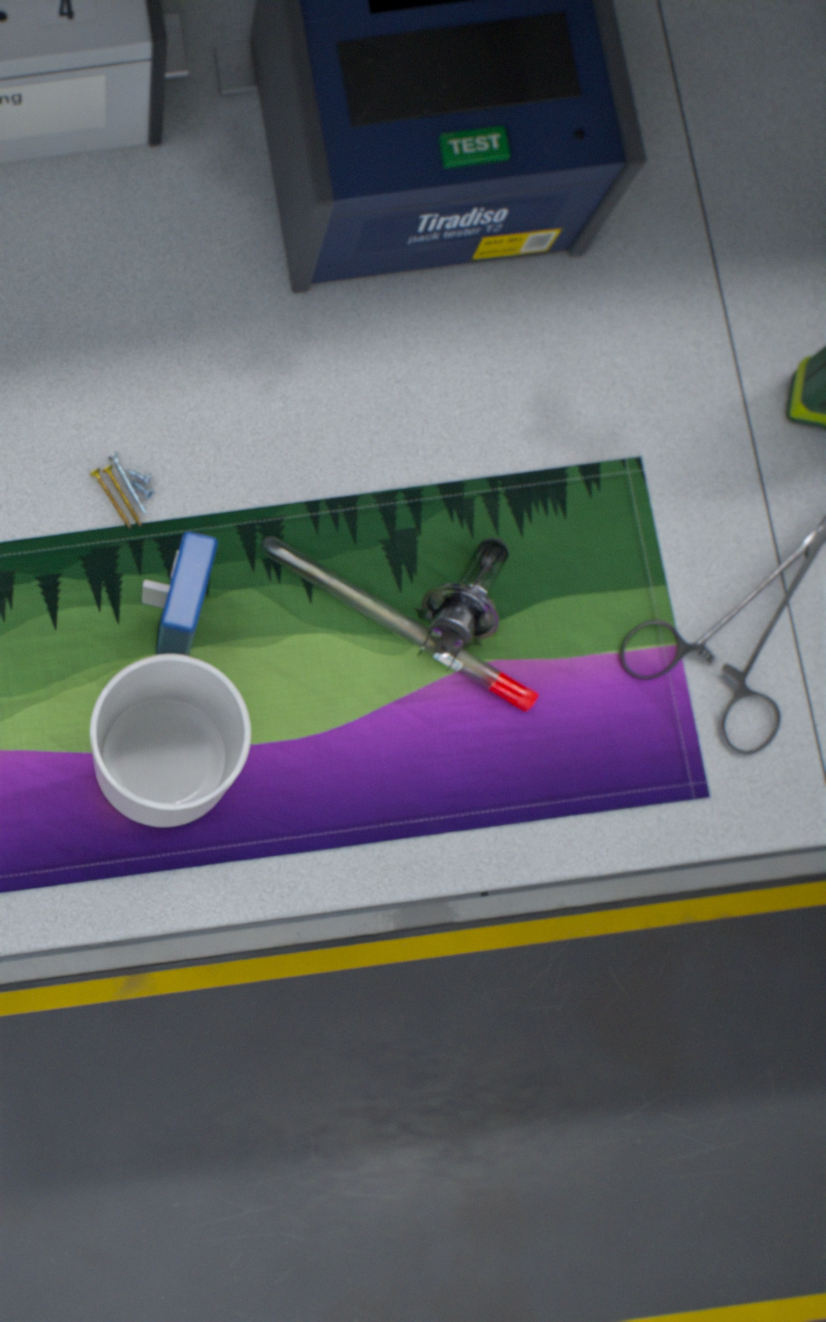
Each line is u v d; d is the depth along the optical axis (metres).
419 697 0.639
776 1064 1.488
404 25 0.601
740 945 1.506
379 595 0.646
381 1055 1.495
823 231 0.670
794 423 0.657
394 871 0.630
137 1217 1.475
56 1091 1.494
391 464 0.657
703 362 0.662
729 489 0.653
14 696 0.642
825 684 0.639
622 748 0.635
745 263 0.669
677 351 0.663
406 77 0.597
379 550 0.649
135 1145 1.485
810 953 1.504
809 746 0.635
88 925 0.628
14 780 0.636
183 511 0.655
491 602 0.608
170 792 0.624
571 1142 1.480
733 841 0.630
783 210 0.672
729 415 0.658
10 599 0.648
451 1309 1.458
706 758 0.635
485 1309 1.457
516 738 0.636
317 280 0.662
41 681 0.643
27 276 0.673
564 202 0.618
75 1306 1.463
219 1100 1.491
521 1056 1.493
